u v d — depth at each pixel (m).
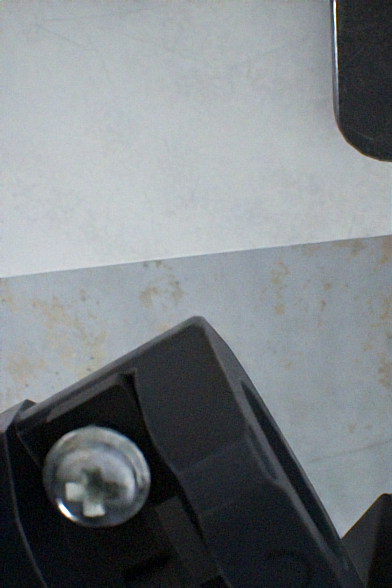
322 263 1.498
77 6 0.235
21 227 0.296
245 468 0.065
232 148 0.269
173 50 0.244
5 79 0.253
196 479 0.066
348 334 1.625
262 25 0.237
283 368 1.704
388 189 0.277
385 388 1.738
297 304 1.573
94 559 0.096
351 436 1.862
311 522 0.070
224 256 1.496
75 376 1.751
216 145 0.268
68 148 0.271
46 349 1.694
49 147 0.271
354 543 0.095
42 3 0.234
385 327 1.607
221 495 0.065
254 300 1.571
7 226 0.296
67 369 1.736
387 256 1.478
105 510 0.064
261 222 0.290
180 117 0.261
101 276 1.543
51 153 0.273
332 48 0.224
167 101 0.257
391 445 1.882
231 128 0.263
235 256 1.495
